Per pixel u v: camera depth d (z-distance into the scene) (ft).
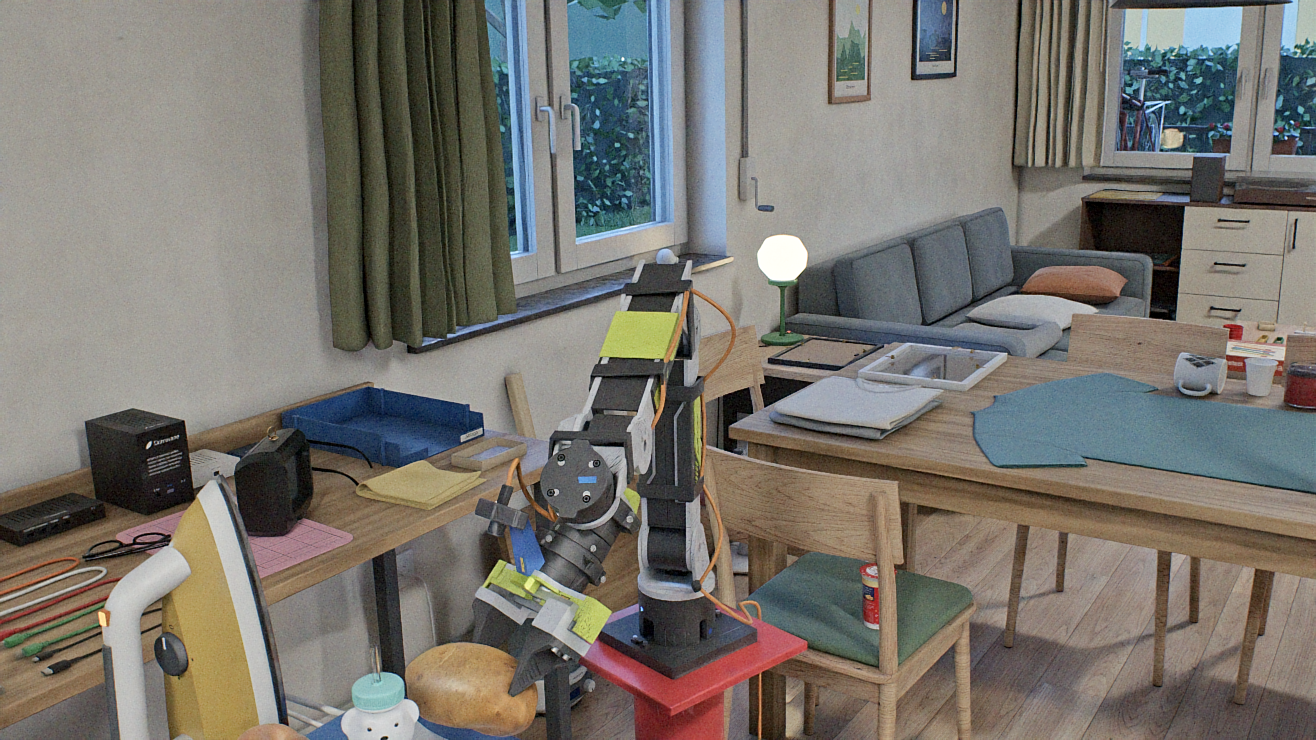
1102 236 21.019
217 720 3.660
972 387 9.254
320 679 9.025
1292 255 18.276
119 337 7.316
